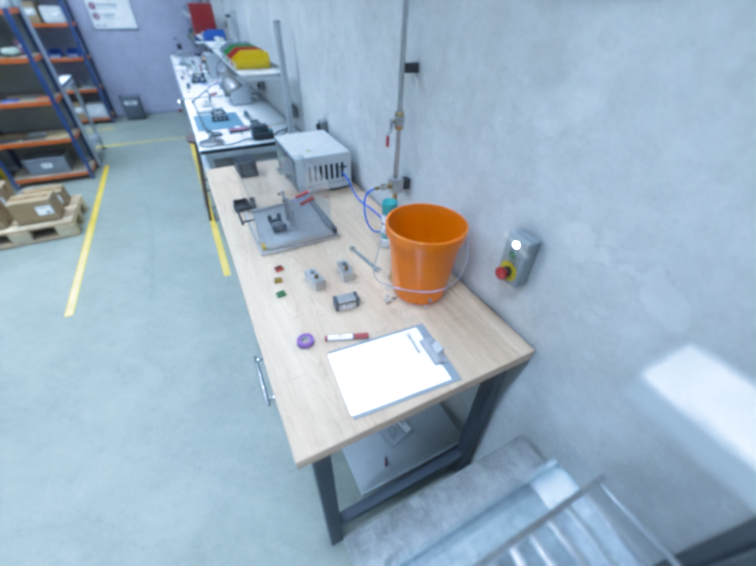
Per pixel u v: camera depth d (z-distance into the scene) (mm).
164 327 2291
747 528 570
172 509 1482
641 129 642
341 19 1576
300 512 1481
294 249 1436
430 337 1067
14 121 3834
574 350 918
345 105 1798
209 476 1586
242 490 1543
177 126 5792
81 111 5642
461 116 1056
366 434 856
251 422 1790
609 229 746
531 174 886
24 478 1567
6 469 1595
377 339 1059
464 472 1032
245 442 1709
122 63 5826
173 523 1443
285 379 947
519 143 893
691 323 656
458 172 1140
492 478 1020
